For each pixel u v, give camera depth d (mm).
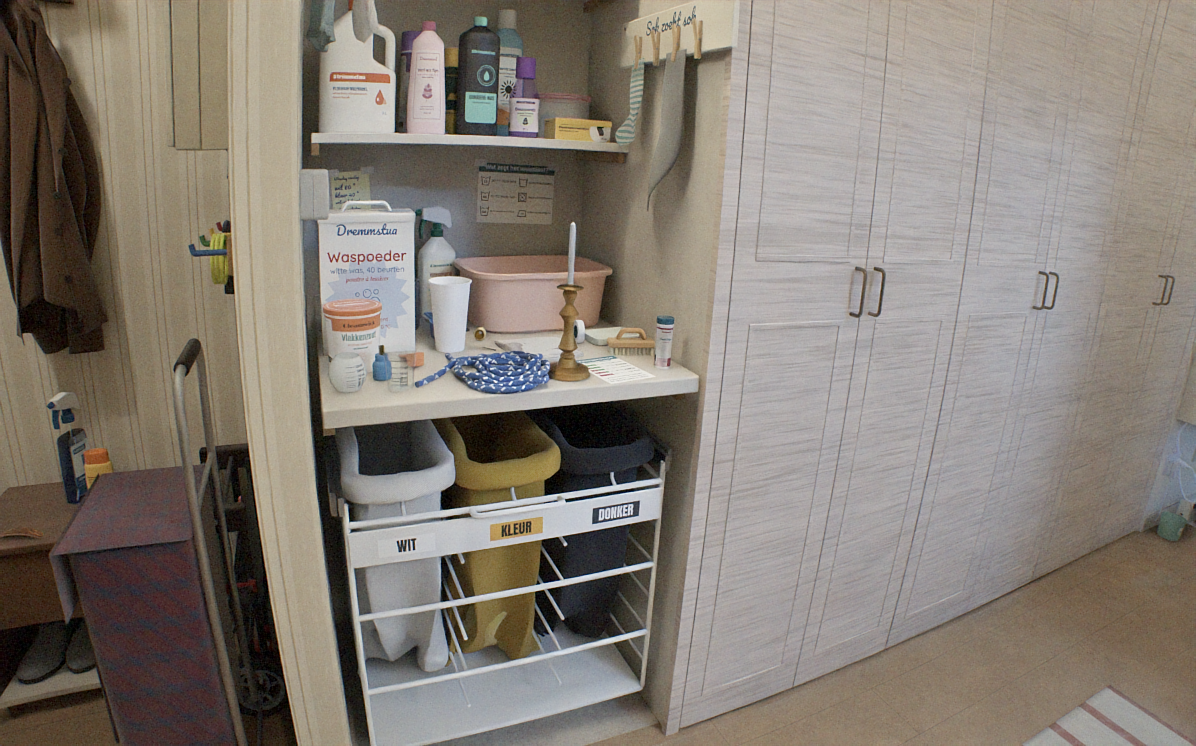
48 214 1303
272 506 1029
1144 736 1521
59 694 1404
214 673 1122
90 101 1404
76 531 1004
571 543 1475
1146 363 2182
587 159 1734
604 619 1636
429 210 1603
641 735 1565
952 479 1776
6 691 1385
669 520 1510
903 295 1495
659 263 1481
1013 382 1790
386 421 1096
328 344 1215
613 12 1599
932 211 1470
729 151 1208
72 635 1568
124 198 1493
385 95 1362
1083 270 1826
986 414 1769
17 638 1457
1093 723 1561
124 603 1011
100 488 1145
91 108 1409
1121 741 1504
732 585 1505
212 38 883
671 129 1309
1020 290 1699
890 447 1614
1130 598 2103
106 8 1368
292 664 1111
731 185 1229
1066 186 1686
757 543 1502
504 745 1507
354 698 1599
